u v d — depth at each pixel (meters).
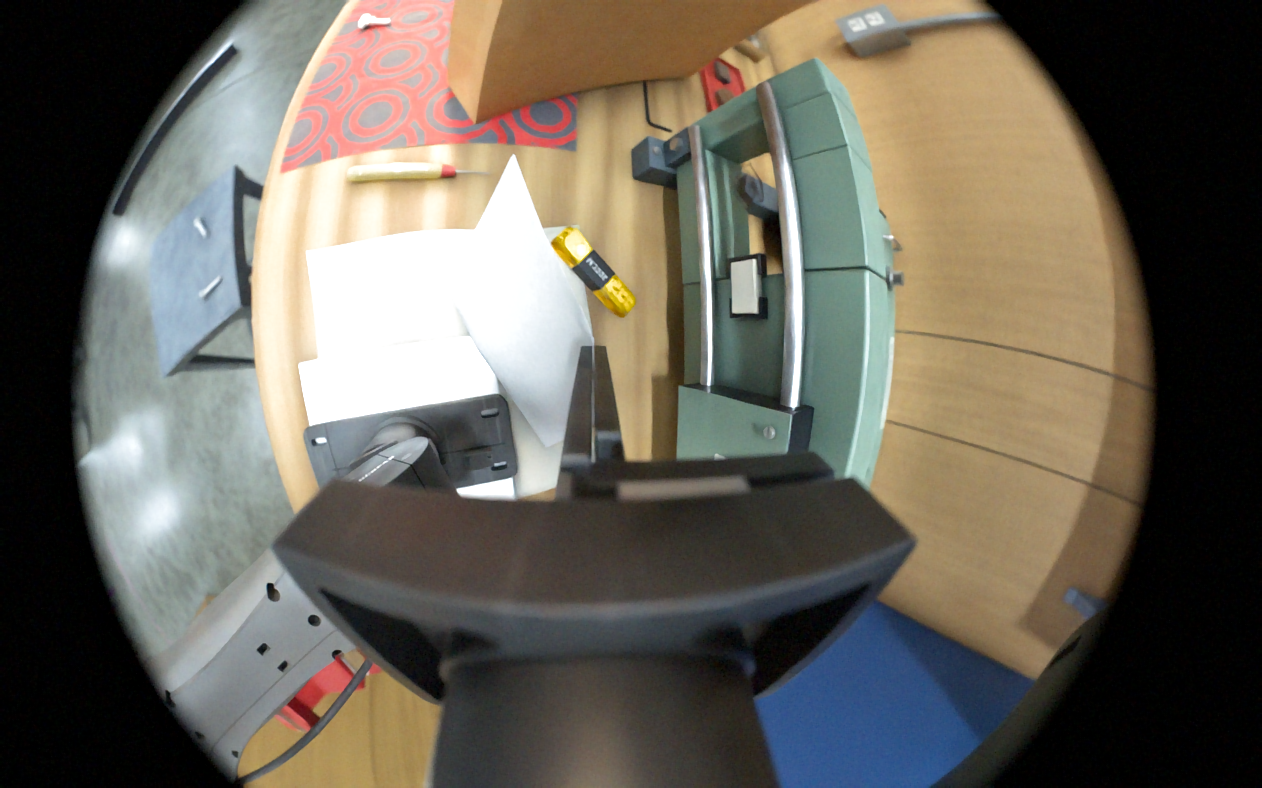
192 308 0.167
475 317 0.195
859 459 0.164
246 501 0.632
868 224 0.127
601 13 0.101
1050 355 0.105
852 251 0.135
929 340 0.286
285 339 0.161
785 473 0.053
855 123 0.117
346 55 0.093
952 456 0.261
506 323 0.175
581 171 0.251
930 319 0.279
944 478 0.272
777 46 0.302
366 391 0.200
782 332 0.195
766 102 0.134
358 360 0.193
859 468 0.168
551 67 0.157
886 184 0.277
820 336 0.168
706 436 0.237
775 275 0.191
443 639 0.053
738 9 0.107
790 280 0.166
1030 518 0.123
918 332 0.300
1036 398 0.132
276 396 0.163
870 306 0.136
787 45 0.283
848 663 0.257
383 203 0.180
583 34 0.123
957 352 0.247
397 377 0.211
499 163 0.217
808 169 0.142
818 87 0.106
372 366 0.200
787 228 0.158
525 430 0.279
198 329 0.186
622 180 0.271
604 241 0.278
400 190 0.184
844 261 0.142
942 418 0.277
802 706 0.220
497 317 0.178
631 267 0.296
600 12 0.100
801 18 0.212
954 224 0.202
